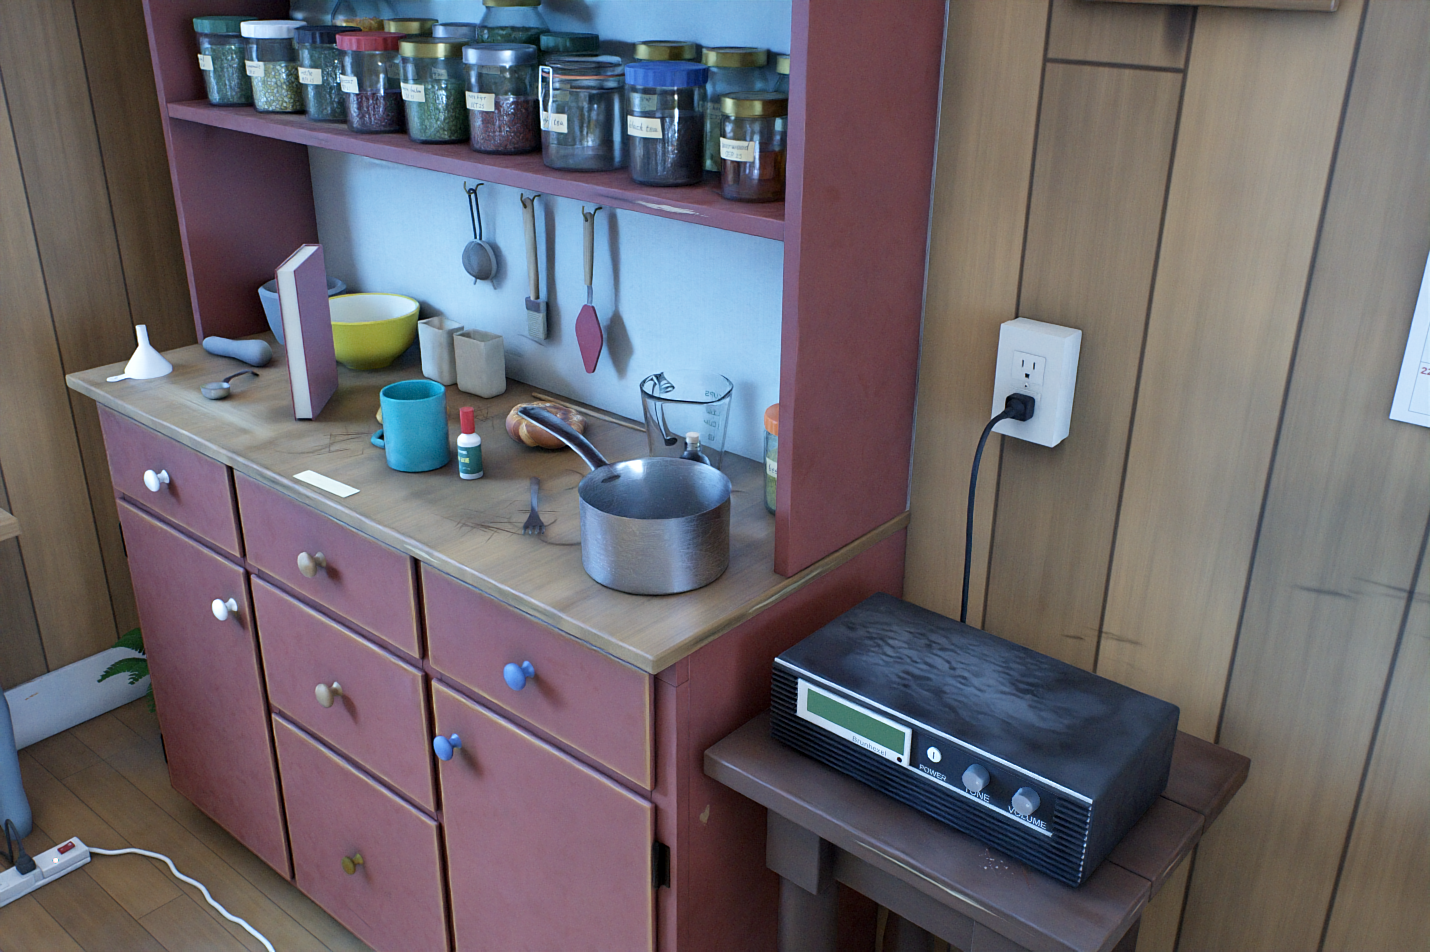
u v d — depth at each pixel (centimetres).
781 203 129.0
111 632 256.8
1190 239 120.3
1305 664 125.5
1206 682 133.1
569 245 175.3
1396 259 109.4
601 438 170.9
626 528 128.3
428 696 157.0
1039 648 145.5
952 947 169.1
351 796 177.2
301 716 180.0
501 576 134.9
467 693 150.8
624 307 171.9
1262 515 123.8
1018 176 129.8
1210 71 114.7
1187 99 116.7
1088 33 120.8
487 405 181.9
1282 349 117.9
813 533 136.6
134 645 241.0
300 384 173.2
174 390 186.0
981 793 114.5
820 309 126.2
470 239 189.0
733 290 158.3
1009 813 113.0
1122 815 113.9
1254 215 115.9
